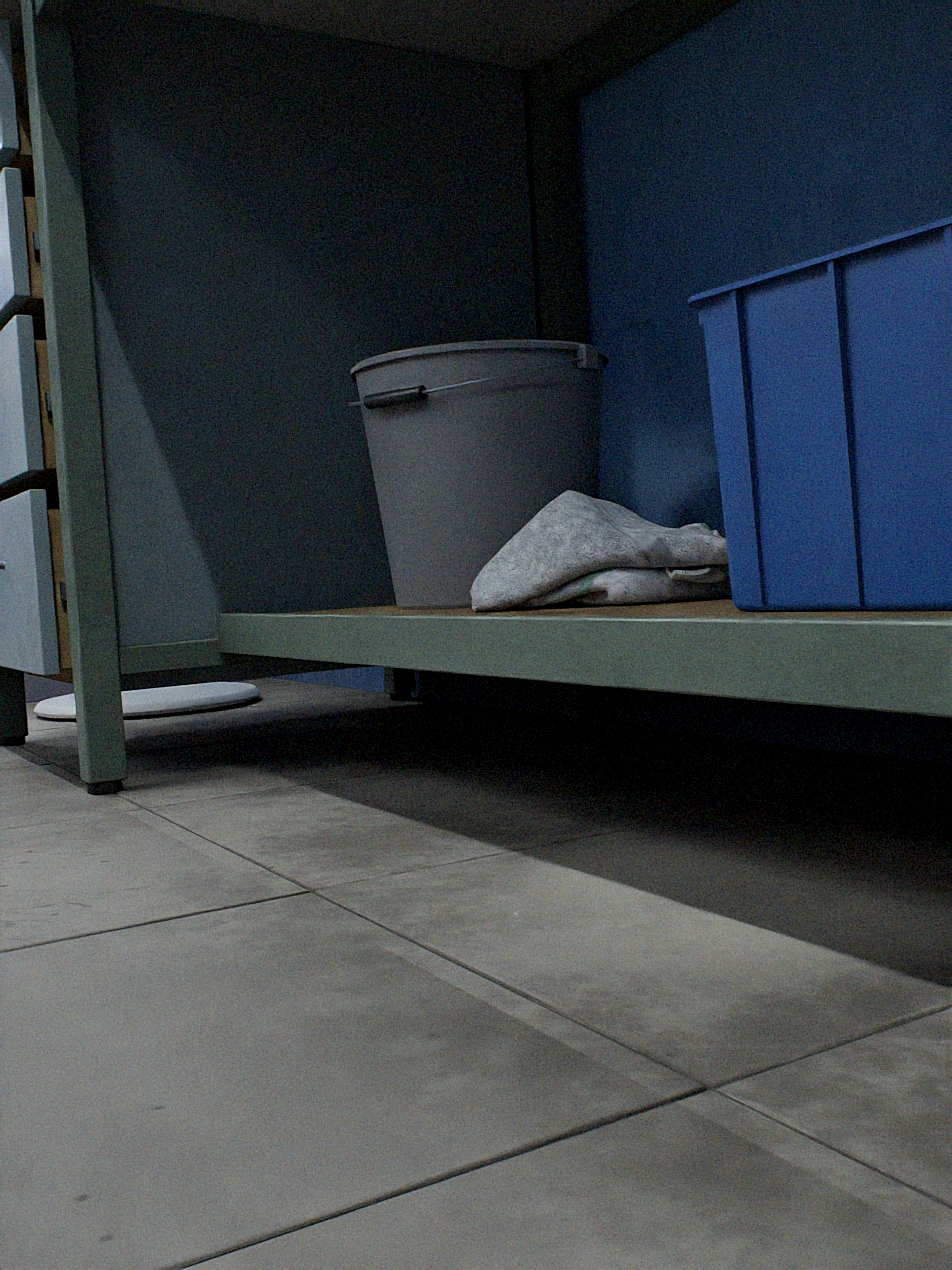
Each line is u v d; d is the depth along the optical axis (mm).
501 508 1156
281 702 2124
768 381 748
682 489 1461
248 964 691
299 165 1420
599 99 1536
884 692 558
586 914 748
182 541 1361
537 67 1548
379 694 2173
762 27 1293
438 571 1179
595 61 1464
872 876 797
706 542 995
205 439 1371
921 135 1136
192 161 1357
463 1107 491
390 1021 590
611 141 1522
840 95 1212
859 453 699
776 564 761
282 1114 494
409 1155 453
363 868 896
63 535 1285
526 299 1577
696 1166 433
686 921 722
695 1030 555
